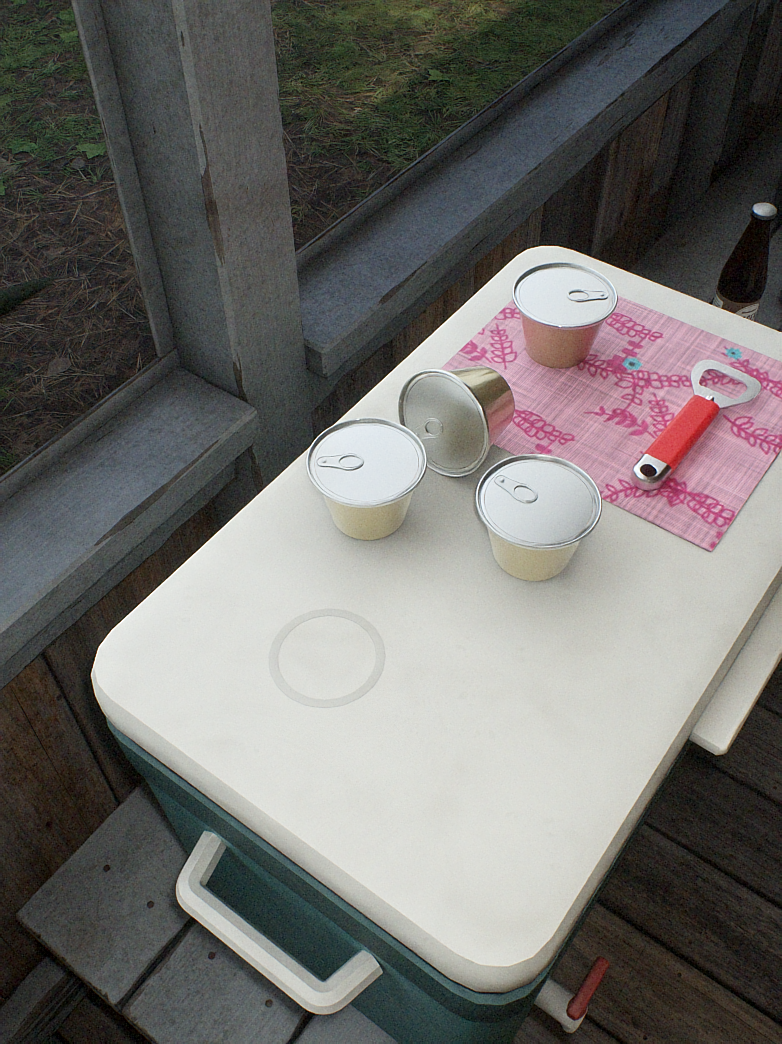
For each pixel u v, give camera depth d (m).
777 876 1.409
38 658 0.946
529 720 0.664
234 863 0.796
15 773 1.000
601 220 1.614
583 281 0.864
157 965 0.953
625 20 1.358
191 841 0.849
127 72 0.715
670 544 0.755
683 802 1.480
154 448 0.864
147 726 0.671
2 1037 1.160
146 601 0.733
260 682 0.685
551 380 0.869
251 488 1.005
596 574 0.739
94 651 1.015
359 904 0.616
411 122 2.704
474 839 0.613
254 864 0.748
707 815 1.466
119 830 1.025
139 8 0.666
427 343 0.908
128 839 1.019
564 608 0.720
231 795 0.645
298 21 3.088
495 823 0.619
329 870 0.615
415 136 2.656
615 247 1.726
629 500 0.781
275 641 0.705
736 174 1.768
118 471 0.847
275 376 0.929
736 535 0.760
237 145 0.748
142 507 0.825
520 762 0.645
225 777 0.645
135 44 0.691
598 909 1.384
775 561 0.747
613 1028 1.288
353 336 0.971
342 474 0.728
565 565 0.735
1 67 2.933
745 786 1.504
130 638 0.709
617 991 1.316
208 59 0.686
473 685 0.681
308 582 0.738
